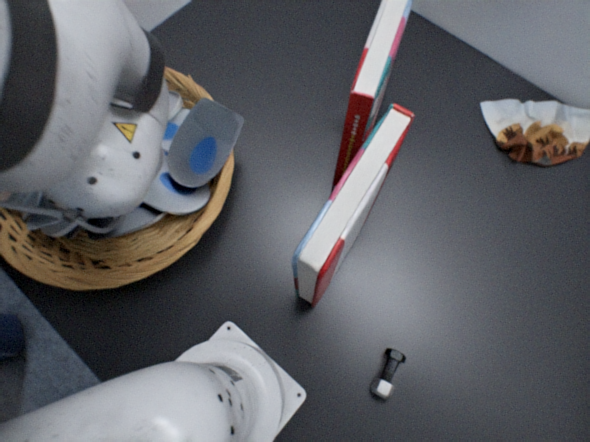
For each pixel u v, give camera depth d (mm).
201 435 179
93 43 177
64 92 162
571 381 440
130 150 253
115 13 190
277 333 457
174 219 487
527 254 494
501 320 464
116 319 460
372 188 300
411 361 447
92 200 247
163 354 447
